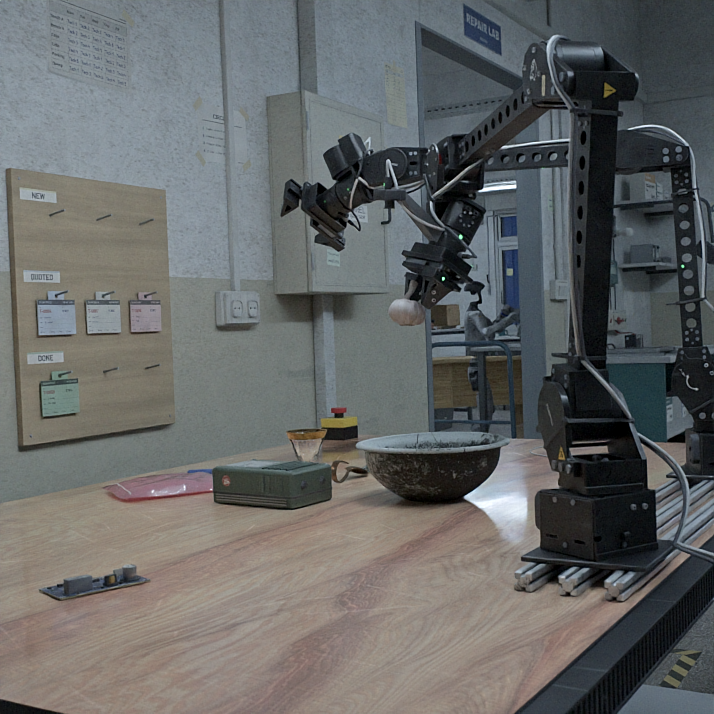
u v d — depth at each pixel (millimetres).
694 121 6391
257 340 2863
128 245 2394
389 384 3531
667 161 1657
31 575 1239
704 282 1667
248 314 2768
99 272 2311
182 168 2595
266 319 2903
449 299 12532
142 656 913
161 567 1256
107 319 2319
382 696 794
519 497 1658
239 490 1673
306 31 3052
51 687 841
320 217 1887
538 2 4894
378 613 1022
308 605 1061
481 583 1124
